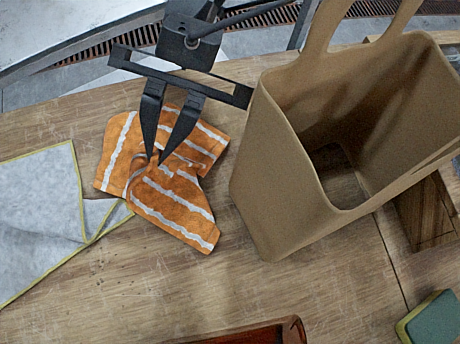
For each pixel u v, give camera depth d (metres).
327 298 0.438
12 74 0.498
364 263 0.460
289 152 0.258
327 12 0.220
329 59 0.282
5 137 0.462
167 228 0.441
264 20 1.716
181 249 0.440
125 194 0.450
